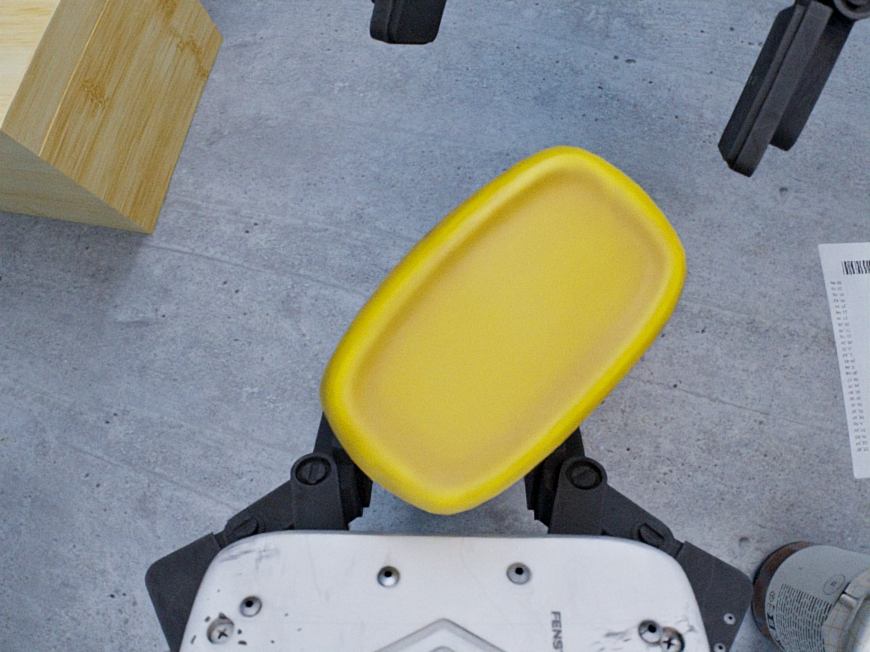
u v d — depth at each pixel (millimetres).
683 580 109
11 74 296
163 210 409
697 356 351
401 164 398
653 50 399
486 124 398
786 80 114
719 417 342
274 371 375
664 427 344
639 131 386
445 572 109
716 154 378
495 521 343
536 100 399
